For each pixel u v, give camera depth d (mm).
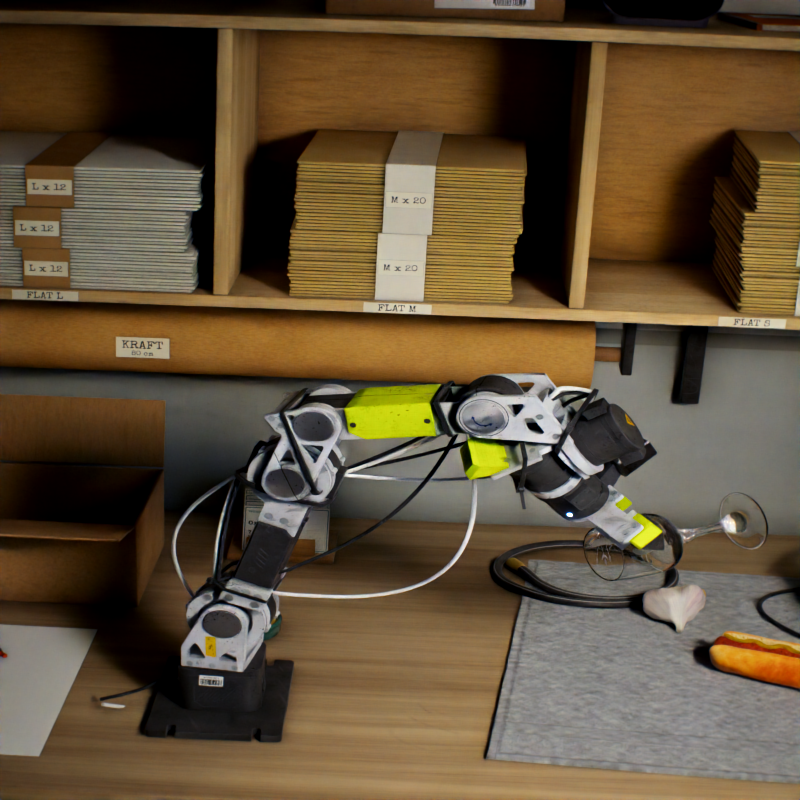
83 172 1948
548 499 1716
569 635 2054
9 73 2158
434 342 2138
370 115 2167
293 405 1721
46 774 1713
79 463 2240
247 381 2335
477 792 1711
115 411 2224
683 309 2005
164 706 1842
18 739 1776
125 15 1867
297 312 2160
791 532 2402
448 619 2095
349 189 1947
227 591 1778
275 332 2142
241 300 1995
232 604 1797
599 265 2199
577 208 1943
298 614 2094
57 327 2145
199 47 2138
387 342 2139
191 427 2364
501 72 2141
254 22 1866
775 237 1957
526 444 1682
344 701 1886
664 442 2353
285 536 1750
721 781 1744
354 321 2149
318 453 1722
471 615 2108
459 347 2138
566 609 2124
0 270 1998
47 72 2156
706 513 2394
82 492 2251
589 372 2144
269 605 1813
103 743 1777
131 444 2233
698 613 2124
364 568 2233
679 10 1900
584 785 1730
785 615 2125
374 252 1980
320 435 1690
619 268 2187
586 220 1947
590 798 1706
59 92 2166
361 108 2164
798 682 1915
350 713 1860
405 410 1673
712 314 1988
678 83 2139
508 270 1982
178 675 1832
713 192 2166
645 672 1966
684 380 2281
